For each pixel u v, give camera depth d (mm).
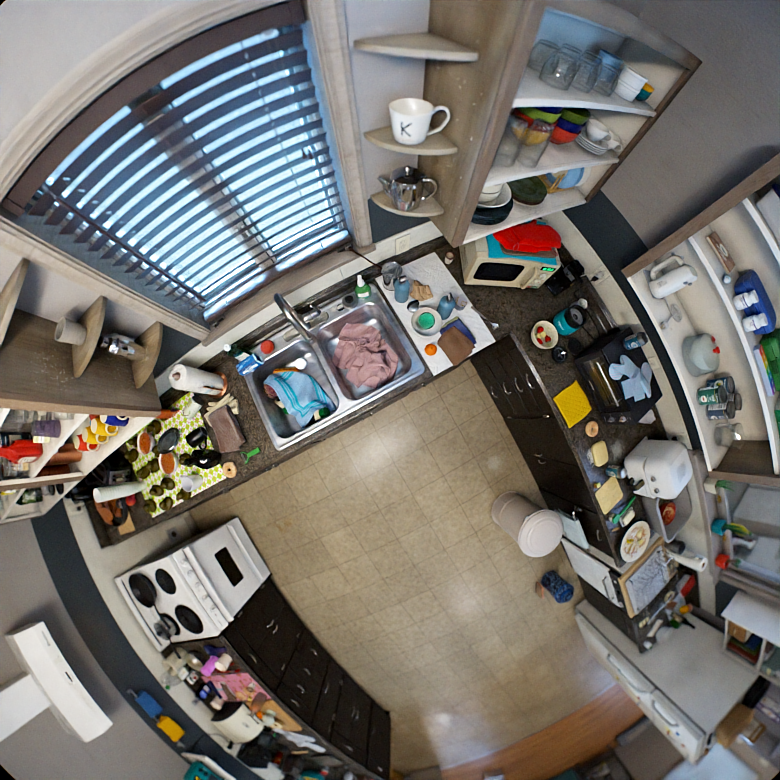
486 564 1889
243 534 1818
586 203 924
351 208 787
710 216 351
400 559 1909
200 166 421
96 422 645
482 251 1008
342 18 214
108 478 950
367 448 2046
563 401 1166
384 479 2009
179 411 1178
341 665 1723
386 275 1148
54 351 384
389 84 403
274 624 1456
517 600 1821
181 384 907
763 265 333
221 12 127
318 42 254
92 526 986
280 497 1987
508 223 851
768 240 230
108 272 452
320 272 997
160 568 1042
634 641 999
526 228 954
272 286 992
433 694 1647
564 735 1376
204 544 1380
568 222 1094
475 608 1822
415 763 1392
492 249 1005
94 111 151
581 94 342
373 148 586
